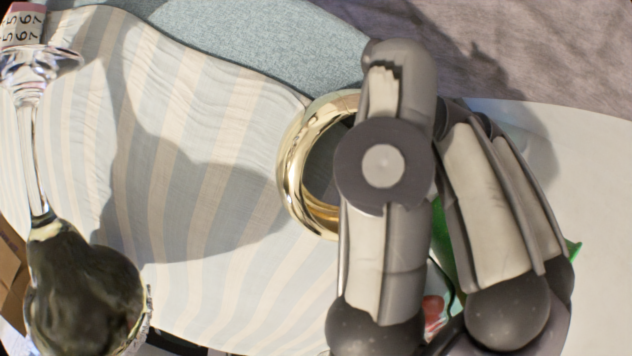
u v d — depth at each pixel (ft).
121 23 0.189
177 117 0.304
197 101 0.300
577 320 0.689
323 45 0.302
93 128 0.261
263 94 0.317
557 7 0.244
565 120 1.195
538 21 0.394
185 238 0.418
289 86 0.326
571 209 1.275
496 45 0.744
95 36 0.177
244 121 0.331
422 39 1.158
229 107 0.316
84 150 0.272
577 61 0.352
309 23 0.281
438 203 0.446
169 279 0.472
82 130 0.252
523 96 0.898
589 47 0.233
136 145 0.306
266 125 0.341
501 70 0.887
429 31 1.035
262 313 0.591
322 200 0.427
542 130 1.768
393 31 1.224
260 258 0.475
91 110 0.244
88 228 0.352
